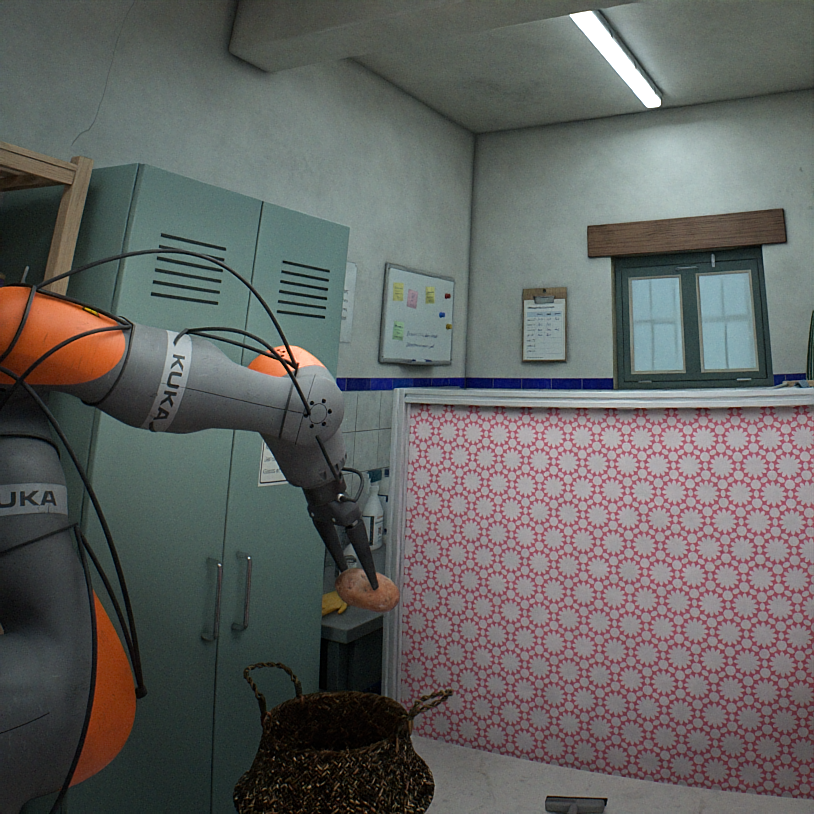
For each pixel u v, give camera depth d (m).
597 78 3.091
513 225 3.519
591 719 1.158
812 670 1.075
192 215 1.435
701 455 1.283
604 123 3.548
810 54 2.873
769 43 2.774
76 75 1.731
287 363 0.980
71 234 1.264
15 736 0.512
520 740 1.181
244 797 0.791
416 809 0.817
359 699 0.995
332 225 1.855
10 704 0.526
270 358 1.007
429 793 0.860
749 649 1.123
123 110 1.854
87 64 1.767
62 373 0.755
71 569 0.666
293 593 1.472
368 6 2.080
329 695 0.989
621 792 1.048
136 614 1.114
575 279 3.298
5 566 0.618
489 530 1.363
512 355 3.266
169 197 1.388
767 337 2.949
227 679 1.250
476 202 3.643
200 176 2.074
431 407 1.509
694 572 1.206
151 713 1.078
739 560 1.188
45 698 0.552
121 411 0.820
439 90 3.208
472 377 3.295
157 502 1.217
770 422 1.263
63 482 0.723
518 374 3.221
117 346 0.817
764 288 3.031
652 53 2.855
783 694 1.075
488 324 3.367
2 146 1.164
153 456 1.234
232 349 1.470
